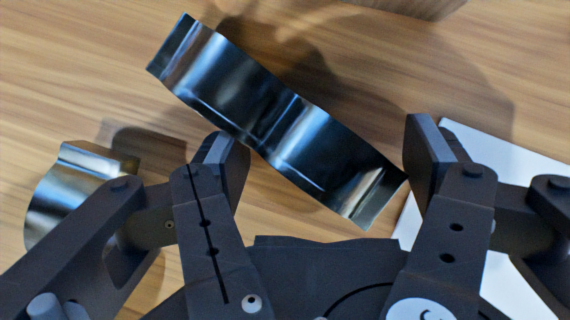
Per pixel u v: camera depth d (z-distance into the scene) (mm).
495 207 91
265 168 162
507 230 92
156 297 172
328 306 65
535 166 151
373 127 157
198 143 164
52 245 83
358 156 122
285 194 163
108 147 167
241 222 165
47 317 68
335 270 72
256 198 164
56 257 79
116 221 93
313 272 72
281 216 164
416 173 122
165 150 165
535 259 92
